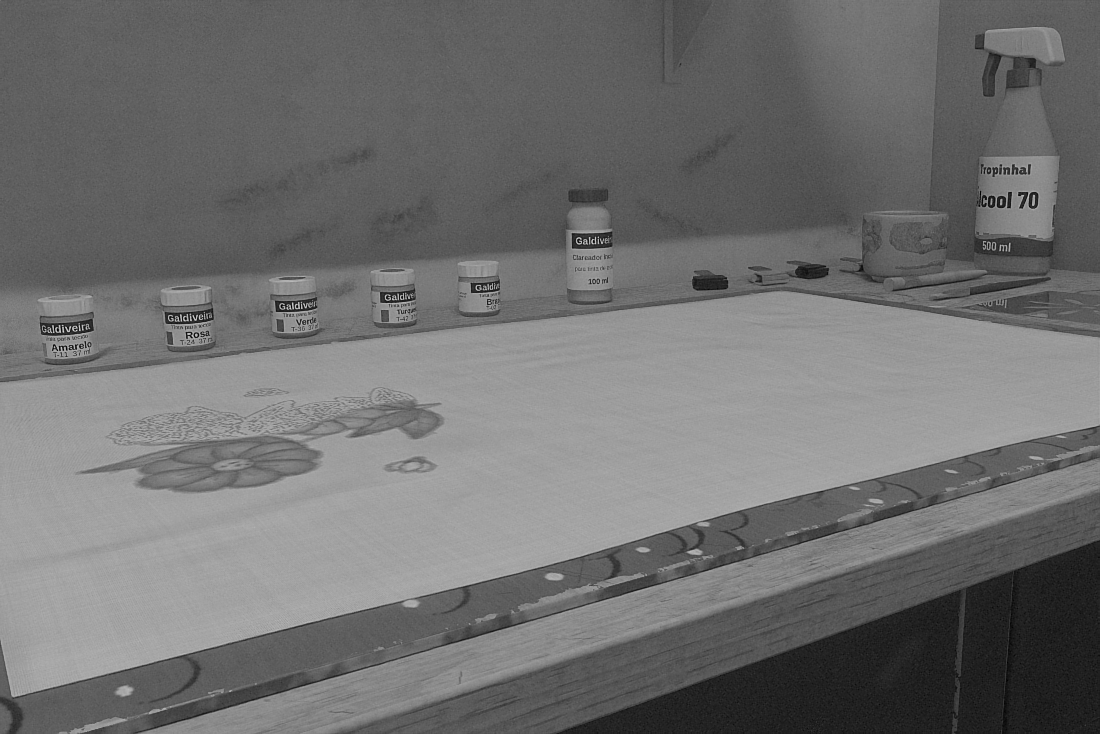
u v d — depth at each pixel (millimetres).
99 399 614
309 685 289
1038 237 1087
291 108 901
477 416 554
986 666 463
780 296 961
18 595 339
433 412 564
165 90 846
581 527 388
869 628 413
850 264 1249
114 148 833
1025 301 930
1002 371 631
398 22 938
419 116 962
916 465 452
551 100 1031
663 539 377
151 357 770
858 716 419
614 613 329
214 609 325
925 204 1338
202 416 568
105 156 831
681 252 1146
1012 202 1092
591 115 1058
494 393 605
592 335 784
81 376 680
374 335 811
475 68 984
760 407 558
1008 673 475
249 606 327
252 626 313
